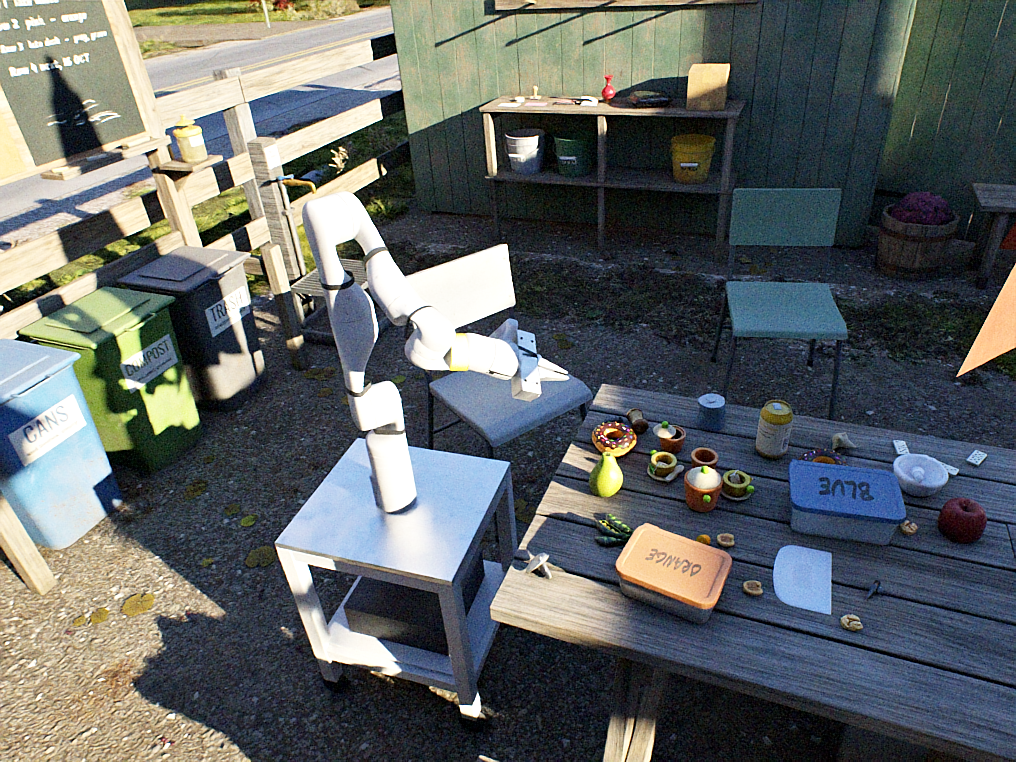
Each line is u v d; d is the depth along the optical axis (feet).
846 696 3.410
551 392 7.579
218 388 9.981
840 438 4.882
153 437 8.926
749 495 4.600
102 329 8.093
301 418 9.990
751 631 3.758
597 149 14.507
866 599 3.863
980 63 12.121
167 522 8.315
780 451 4.863
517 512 8.094
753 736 5.720
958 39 12.156
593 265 13.834
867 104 12.258
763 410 4.809
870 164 12.744
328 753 5.811
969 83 12.347
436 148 15.885
